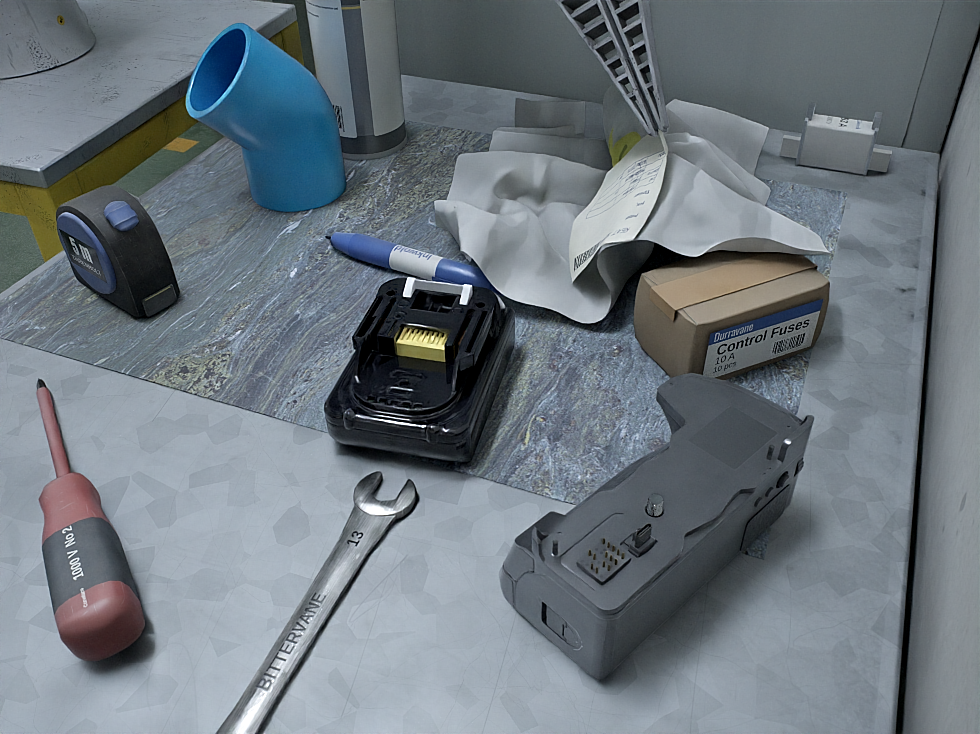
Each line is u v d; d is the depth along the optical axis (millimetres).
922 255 590
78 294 572
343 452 460
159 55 829
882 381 494
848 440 460
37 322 550
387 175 687
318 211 647
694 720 345
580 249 558
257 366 513
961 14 684
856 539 411
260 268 591
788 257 505
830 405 480
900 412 475
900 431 464
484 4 824
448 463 451
